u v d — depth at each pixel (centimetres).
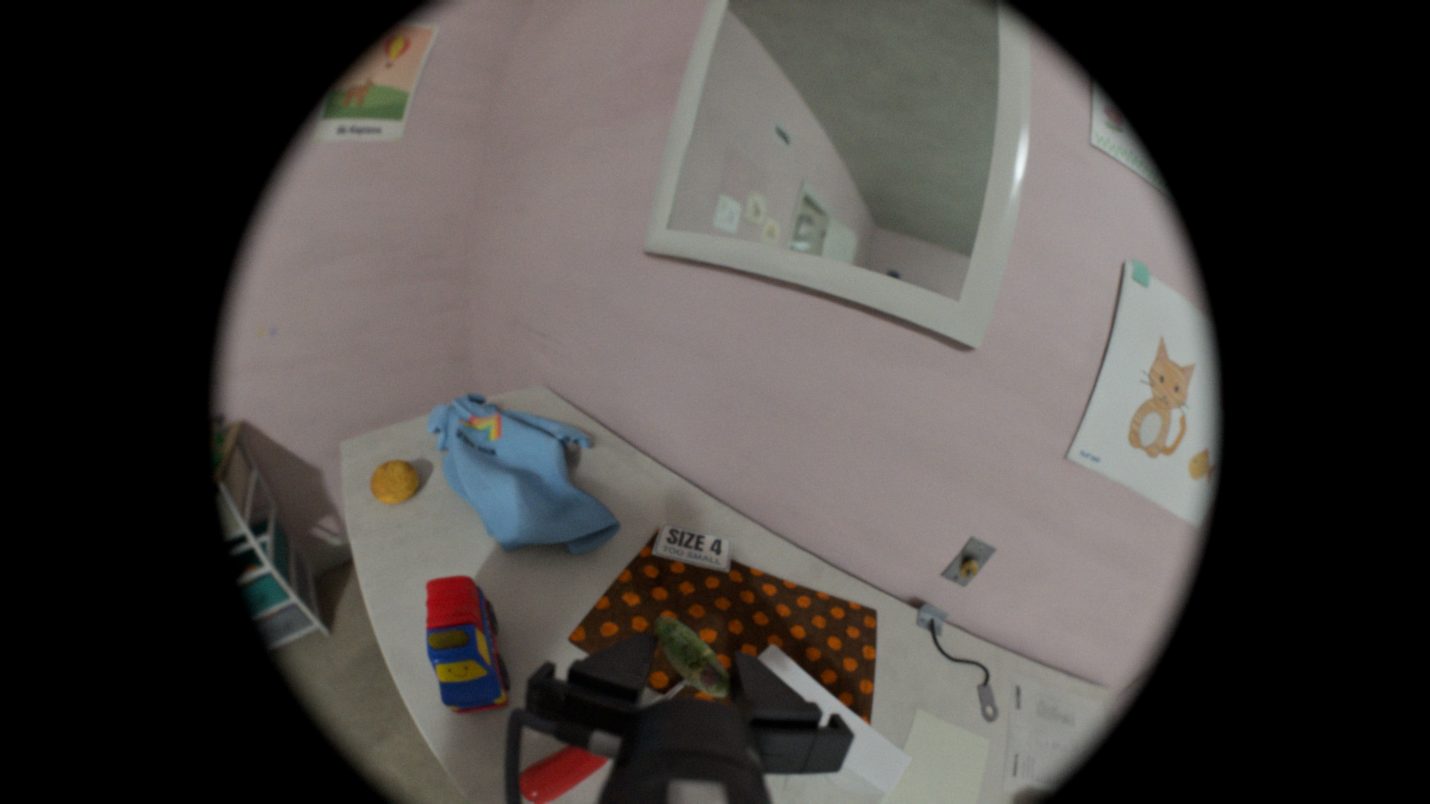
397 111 40.0
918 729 19.1
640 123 39.4
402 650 16.1
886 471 34.8
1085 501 21.2
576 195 51.0
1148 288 12.4
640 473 48.7
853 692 23.1
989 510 28.5
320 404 57.3
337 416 63.8
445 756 10.6
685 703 9.9
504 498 33.2
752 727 10.4
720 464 48.1
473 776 10.3
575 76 43.5
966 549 30.4
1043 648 24.7
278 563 35.6
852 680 24.3
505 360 82.9
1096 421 19.4
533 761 13.4
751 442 44.1
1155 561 14.2
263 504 39.4
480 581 25.8
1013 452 25.9
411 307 76.8
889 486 34.9
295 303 41.0
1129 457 17.1
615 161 44.1
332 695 31.0
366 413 73.5
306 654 34.0
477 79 52.8
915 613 32.9
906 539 35.0
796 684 18.3
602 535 34.8
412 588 21.6
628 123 40.5
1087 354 19.1
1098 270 16.1
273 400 41.2
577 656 22.8
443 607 16.1
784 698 12.5
